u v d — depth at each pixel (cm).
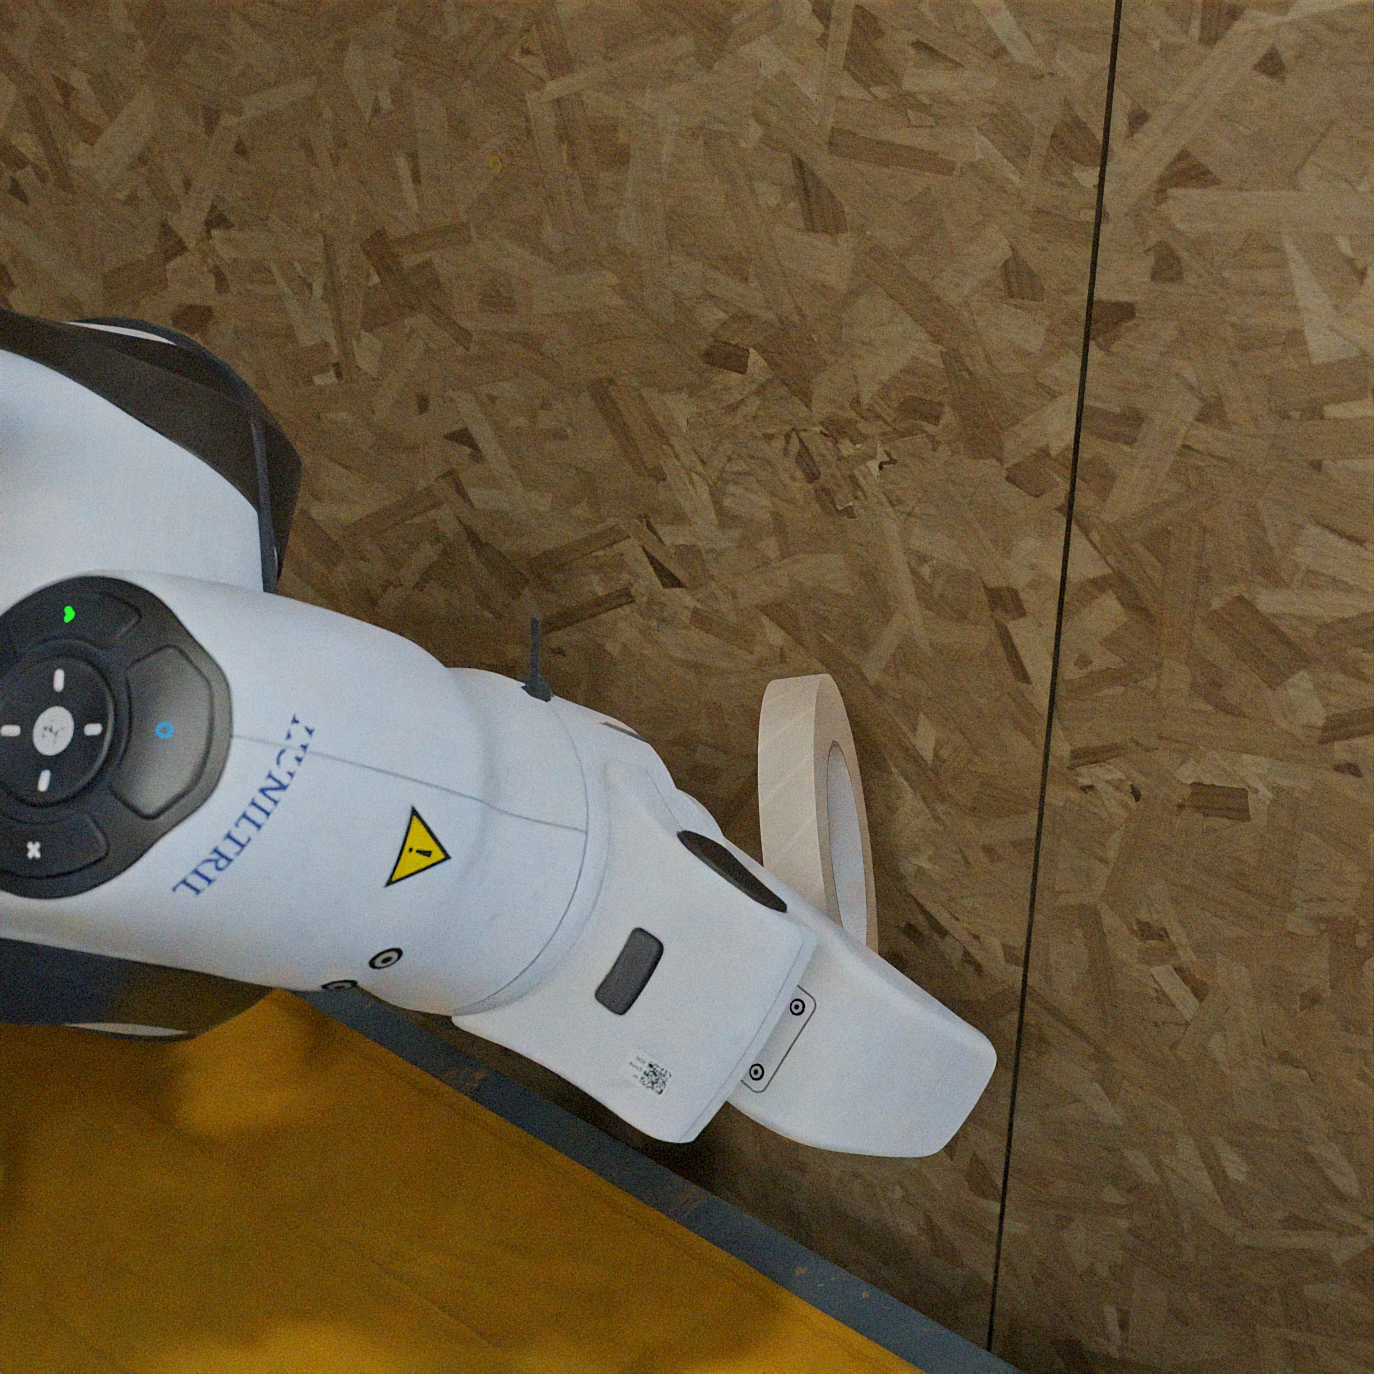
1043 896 86.2
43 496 51.0
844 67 75.7
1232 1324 89.4
